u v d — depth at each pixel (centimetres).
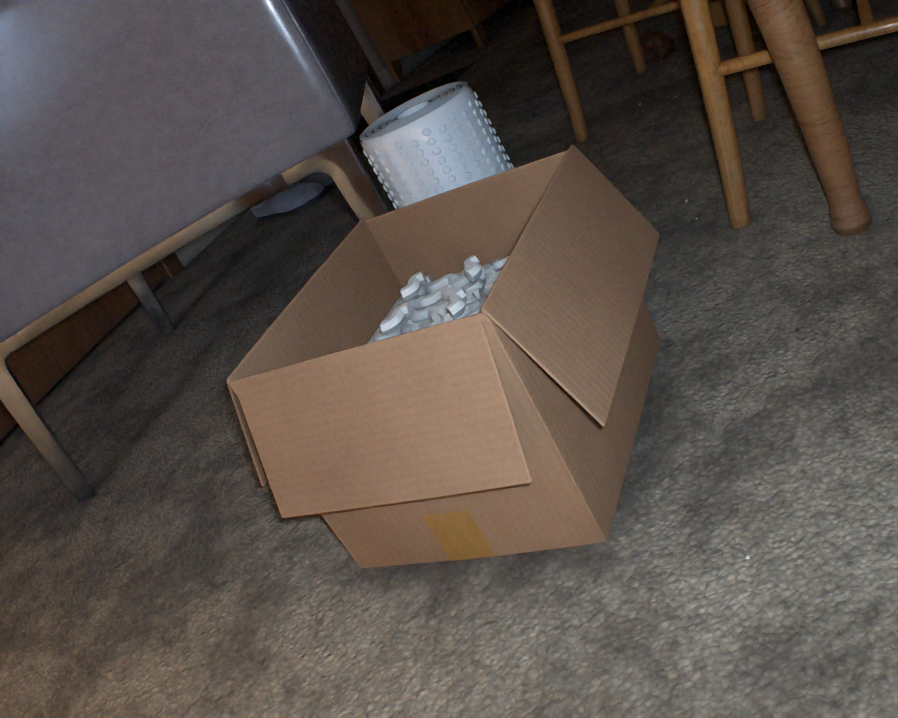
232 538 102.3
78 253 115.2
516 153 179.0
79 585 111.0
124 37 102.6
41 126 106.7
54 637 102.0
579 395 64.5
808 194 104.8
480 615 71.8
